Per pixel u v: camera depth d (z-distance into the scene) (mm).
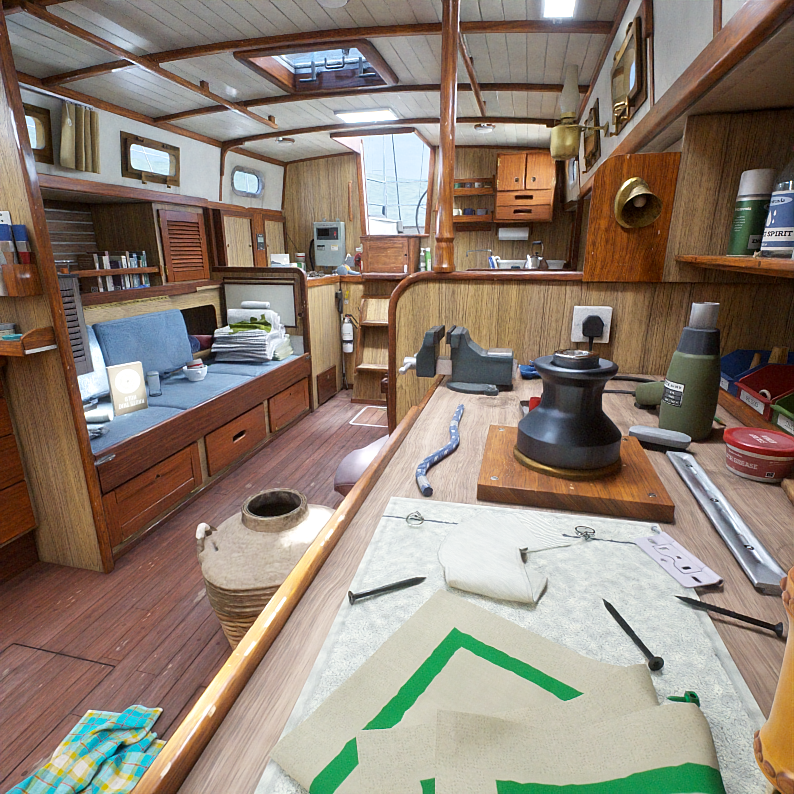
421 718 324
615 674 333
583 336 1202
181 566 1934
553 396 640
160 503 2184
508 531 520
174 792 288
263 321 3347
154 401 2504
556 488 599
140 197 2855
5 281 1524
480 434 833
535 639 389
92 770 1152
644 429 773
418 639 389
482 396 1045
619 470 647
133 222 3074
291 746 303
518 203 3720
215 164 3474
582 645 386
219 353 3306
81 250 3085
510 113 2900
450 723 311
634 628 403
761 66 773
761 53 715
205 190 3431
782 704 237
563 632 399
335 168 4204
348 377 4326
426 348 1088
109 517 1912
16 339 1588
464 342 1062
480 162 3916
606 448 618
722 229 1085
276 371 3112
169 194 3080
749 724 324
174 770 286
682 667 366
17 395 1756
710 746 282
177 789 290
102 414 2175
